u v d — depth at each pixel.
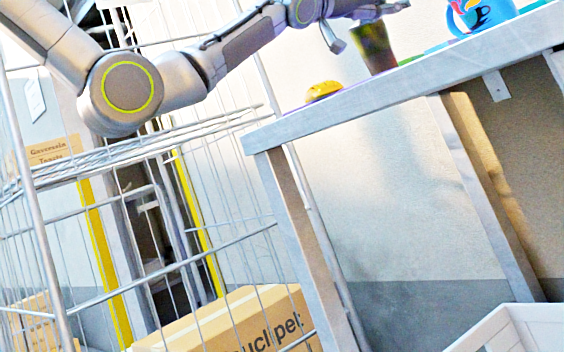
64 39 0.728
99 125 0.735
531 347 1.020
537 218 1.134
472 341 0.975
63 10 3.801
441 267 1.342
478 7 0.857
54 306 1.091
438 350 1.383
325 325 0.893
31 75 3.965
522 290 1.130
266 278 1.947
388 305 1.498
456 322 1.329
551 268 1.125
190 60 0.788
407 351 1.466
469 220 1.262
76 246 3.684
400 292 1.458
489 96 1.182
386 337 1.520
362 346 1.371
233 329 1.310
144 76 0.734
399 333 1.480
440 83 0.649
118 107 0.708
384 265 1.490
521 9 0.976
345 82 1.514
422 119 1.328
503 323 1.028
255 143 0.963
